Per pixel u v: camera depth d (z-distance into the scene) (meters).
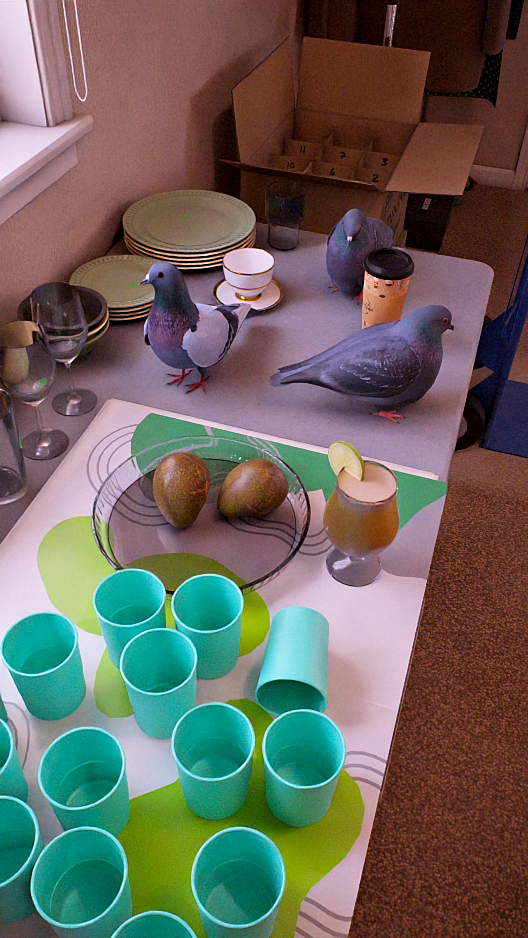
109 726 0.809
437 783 1.544
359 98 2.155
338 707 0.831
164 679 0.838
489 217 3.347
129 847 0.723
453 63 2.386
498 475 2.187
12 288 1.297
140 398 1.226
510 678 1.719
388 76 2.109
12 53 1.216
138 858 0.716
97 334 1.257
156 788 0.763
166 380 1.262
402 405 1.183
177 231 1.538
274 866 0.648
